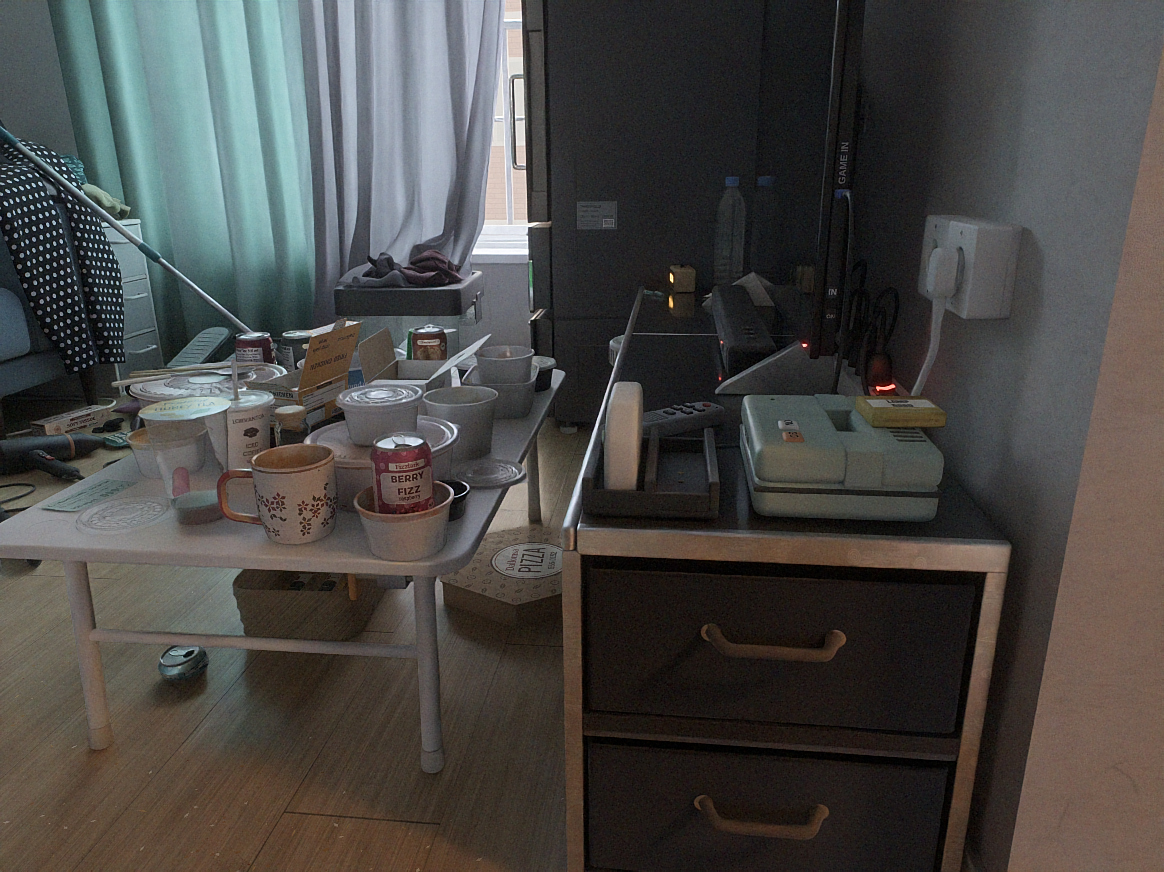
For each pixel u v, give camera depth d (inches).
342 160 106.45
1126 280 22.96
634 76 81.26
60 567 63.54
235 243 112.96
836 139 38.17
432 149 108.70
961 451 34.85
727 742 31.44
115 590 59.98
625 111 82.33
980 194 33.52
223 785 40.99
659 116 82.10
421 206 108.37
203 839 37.74
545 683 48.64
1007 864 29.28
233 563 36.79
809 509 29.17
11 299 89.18
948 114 37.84
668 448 35.53
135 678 49.64
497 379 55.28
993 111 32.41
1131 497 24.77
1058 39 27.03
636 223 85.49
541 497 75.72
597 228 86.09
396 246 110.00
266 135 108.01
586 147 83.79
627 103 82.08
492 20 102.08
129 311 111.21
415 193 107.25
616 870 34.08
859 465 28.48
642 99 81.81
